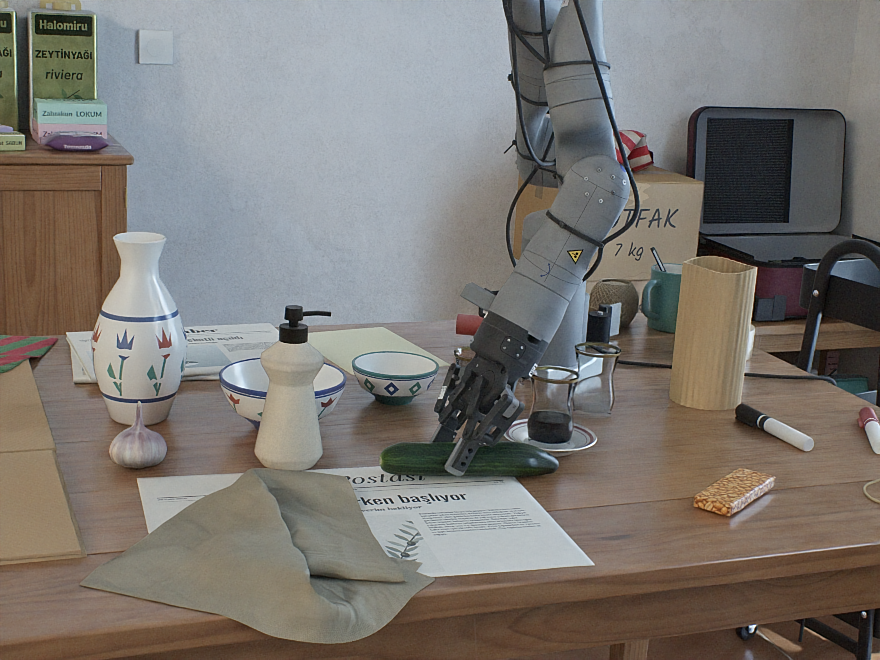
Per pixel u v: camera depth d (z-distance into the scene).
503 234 3.819
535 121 1.742
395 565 1.245
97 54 3.307
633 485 1.502
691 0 3.839
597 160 1.441
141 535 1.297
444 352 1.971
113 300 1.557
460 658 1.320
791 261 3.580
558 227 1.450
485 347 1.455
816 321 2.583
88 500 1.371
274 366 1.447
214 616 1.149
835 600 1.474
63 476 1.428
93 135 2.965
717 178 3.929
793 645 2.784
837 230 4.177
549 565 1.285
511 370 1.450
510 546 1.323
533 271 1.454
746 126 3.940
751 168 3.965
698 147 3.894
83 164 2.932
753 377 1.942
